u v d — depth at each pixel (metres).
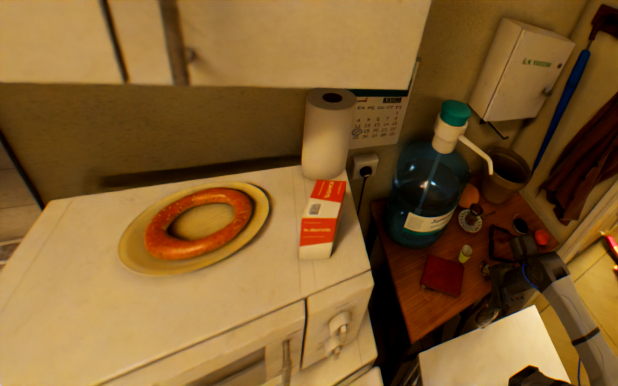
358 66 0.395
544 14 1.014
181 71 0.254
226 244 0.462
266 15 0.300
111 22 0.246
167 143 0.574
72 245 0.400
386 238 0.941
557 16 1.064
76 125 0.481
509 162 1.365
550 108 1.280
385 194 1.100
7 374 0.296
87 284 0.372
